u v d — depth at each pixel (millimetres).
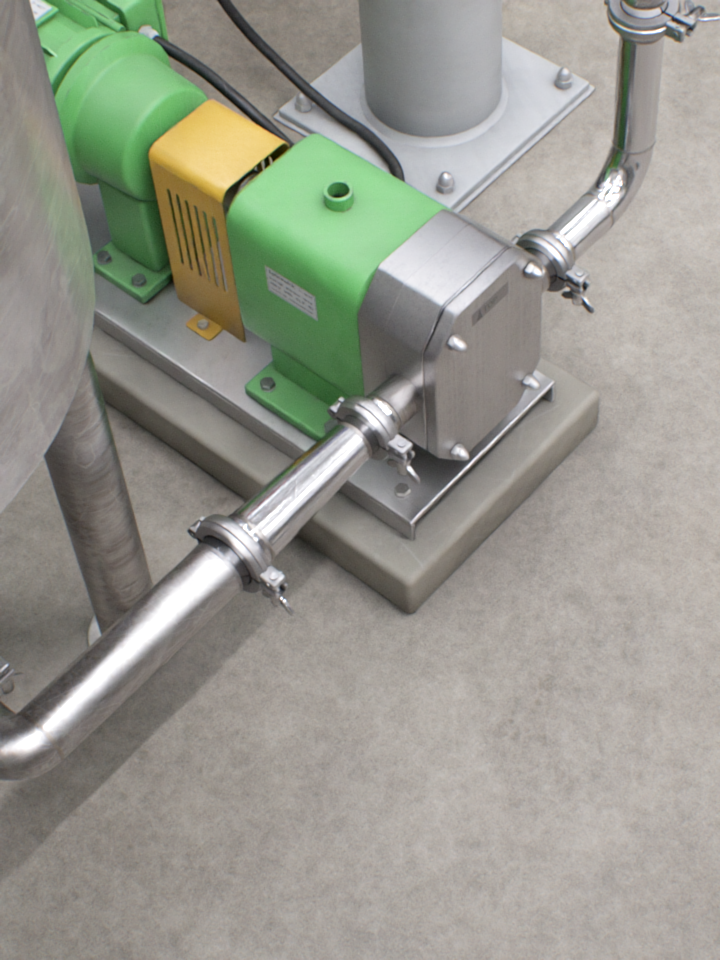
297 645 1837
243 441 1909
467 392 1729
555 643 1822
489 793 1734
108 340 1997
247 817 1734
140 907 1689
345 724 1784
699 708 1773
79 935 1677
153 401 1947
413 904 1676
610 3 1681
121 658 1543
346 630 1844
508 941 1651
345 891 1687
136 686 1557
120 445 1991
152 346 1949
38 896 1701
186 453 1961
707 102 2238
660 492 1917
